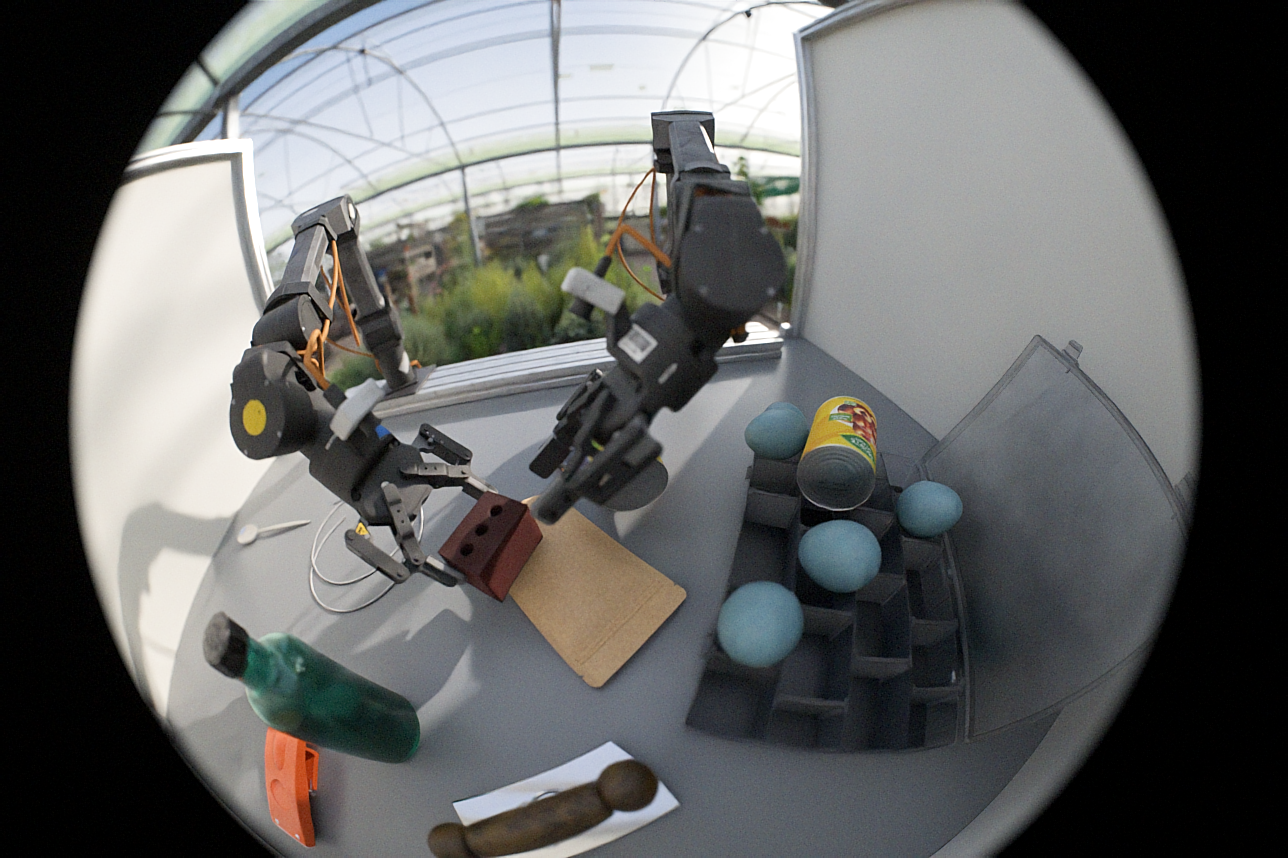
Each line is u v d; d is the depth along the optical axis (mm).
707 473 415
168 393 181
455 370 650
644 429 200
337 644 212
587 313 211
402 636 238
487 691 206
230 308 340
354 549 182
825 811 100
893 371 501
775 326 3038
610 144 5354
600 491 206
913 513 242
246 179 265
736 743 167
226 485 324
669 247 544
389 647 225
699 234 160
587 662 224
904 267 418
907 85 234
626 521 362
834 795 109
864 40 240
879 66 255
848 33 256
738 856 84
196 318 242
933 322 388
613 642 238
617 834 103
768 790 129
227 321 336
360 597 266
